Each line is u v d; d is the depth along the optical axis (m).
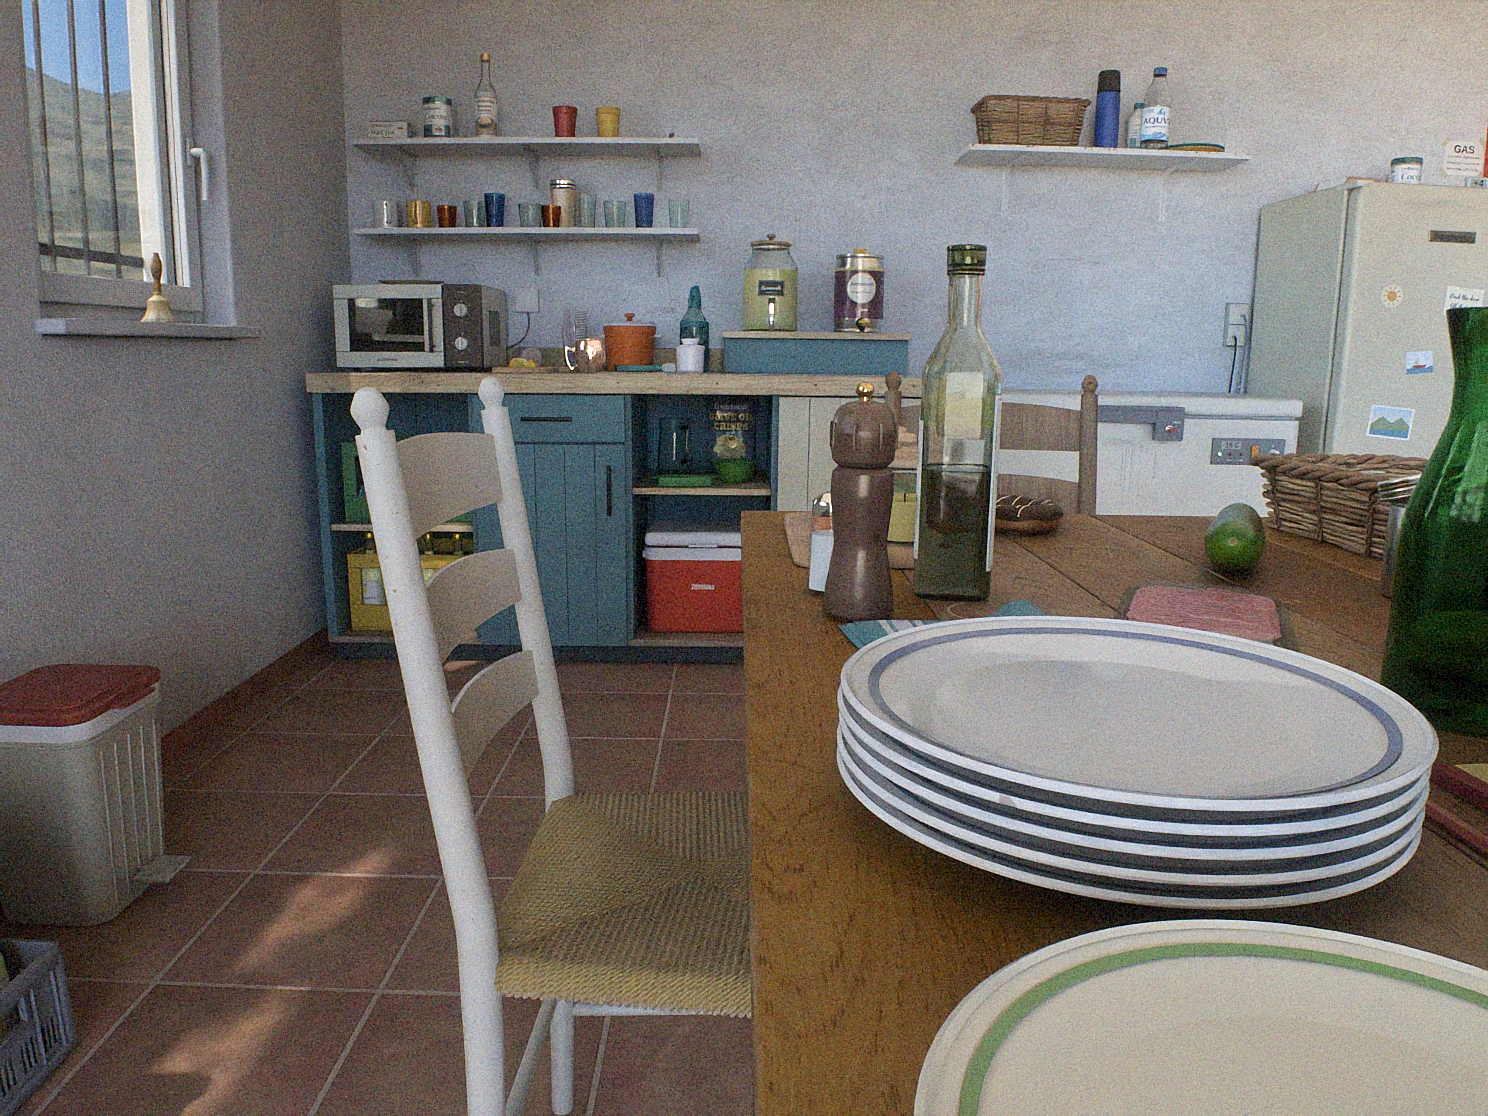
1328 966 0.268
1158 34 3.350
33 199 1.947
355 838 2.040
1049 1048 0.241
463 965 0.860
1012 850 0.360
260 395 2.839
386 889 1.846
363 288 3.105
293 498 3.070
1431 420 2.974
